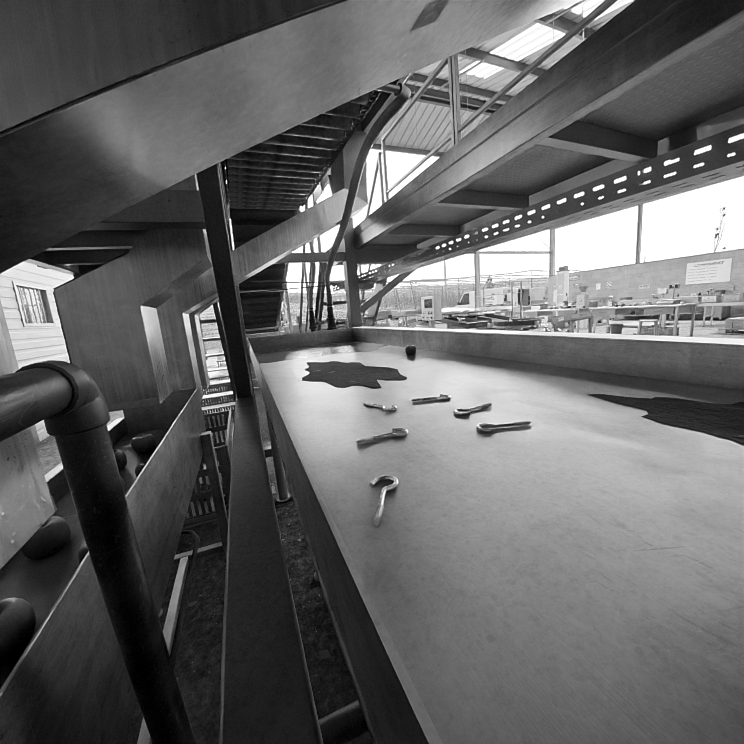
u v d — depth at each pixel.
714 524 0.224
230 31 0.256
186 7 0.242
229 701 0.171
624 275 14.115
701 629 0.154
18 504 0.358
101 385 0.939
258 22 0.262
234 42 0.261
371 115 1.687
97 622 0.382
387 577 0.208
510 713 0.130
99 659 0.371
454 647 0.160
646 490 0.273
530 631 0.164
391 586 0.201
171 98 0.279
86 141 0.266
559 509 0.260
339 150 1.839
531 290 16.703
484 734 0.124
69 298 0.881
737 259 10.682
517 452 0.368
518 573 0.201
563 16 6.744
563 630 0.162
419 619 0.177
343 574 0.140
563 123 0.822
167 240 0.950
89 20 0.222
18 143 0.228
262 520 0.333
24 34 0.210
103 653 0.382
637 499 0.262
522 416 0.484
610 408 0.482
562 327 12.475
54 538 0.609
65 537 0.629
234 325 0.765
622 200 0.734
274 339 2.138
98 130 0.263
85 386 0.273
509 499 0.280
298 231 1.810
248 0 0.257
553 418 0.464
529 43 7.897
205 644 1.214
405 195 1.558
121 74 0.234
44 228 0.341
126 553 0.317
